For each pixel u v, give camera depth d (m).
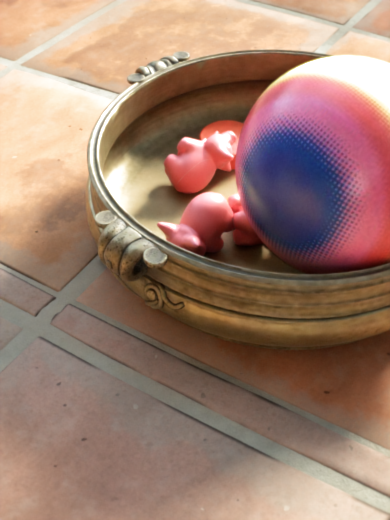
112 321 0.782
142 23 1.298
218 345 0.756
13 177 0.967
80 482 0.640
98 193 0.753
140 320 0.782
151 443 0.670
